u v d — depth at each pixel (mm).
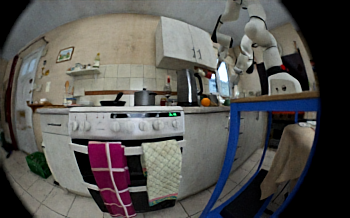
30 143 518
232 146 266
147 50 1067
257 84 1199
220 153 623
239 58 455
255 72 1193
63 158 418
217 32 440
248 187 298
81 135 334
